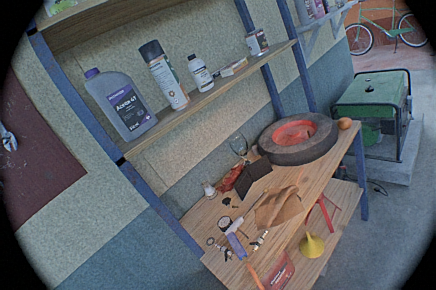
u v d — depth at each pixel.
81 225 0.658
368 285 0.910
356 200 1.037
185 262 0.944
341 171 1.425
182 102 0.617
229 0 0.941
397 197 1.225
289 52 1.270
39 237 0.571
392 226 1.096
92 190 0.674
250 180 0.858
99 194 0.690
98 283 0.699
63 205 0.619
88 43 0.615
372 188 1.379
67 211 0.627
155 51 0.548
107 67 0.663
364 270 0.984
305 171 0.794
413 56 2.708
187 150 0.893
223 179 0.990
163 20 0.761
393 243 1.015
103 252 0.708
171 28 0.785
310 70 1.438
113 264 0.734
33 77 0.529
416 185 1.213
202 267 1.013
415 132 1.436
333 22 1.583
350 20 3.781
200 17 0.858
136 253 0.790
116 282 0.744
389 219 1.140
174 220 0.589
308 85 0.958
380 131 1.415
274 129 1.026
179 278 0.932
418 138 1.377
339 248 1.155
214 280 1.077
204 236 0.741
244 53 1.037
